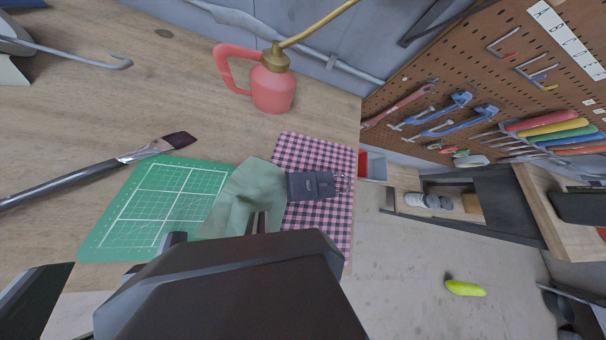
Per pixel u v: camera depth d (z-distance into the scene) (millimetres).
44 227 142
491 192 732
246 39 284
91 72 199
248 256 68
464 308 1320
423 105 380
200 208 188
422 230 1465
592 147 439
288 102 259
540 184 639
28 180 148
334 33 254
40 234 140
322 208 247
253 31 151
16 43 162
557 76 260
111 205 161
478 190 779
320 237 89
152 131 201
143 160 184
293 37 163
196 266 60
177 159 197
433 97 348
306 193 221
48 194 141
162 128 206
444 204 1118
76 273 139
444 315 1227
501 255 1769
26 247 135
